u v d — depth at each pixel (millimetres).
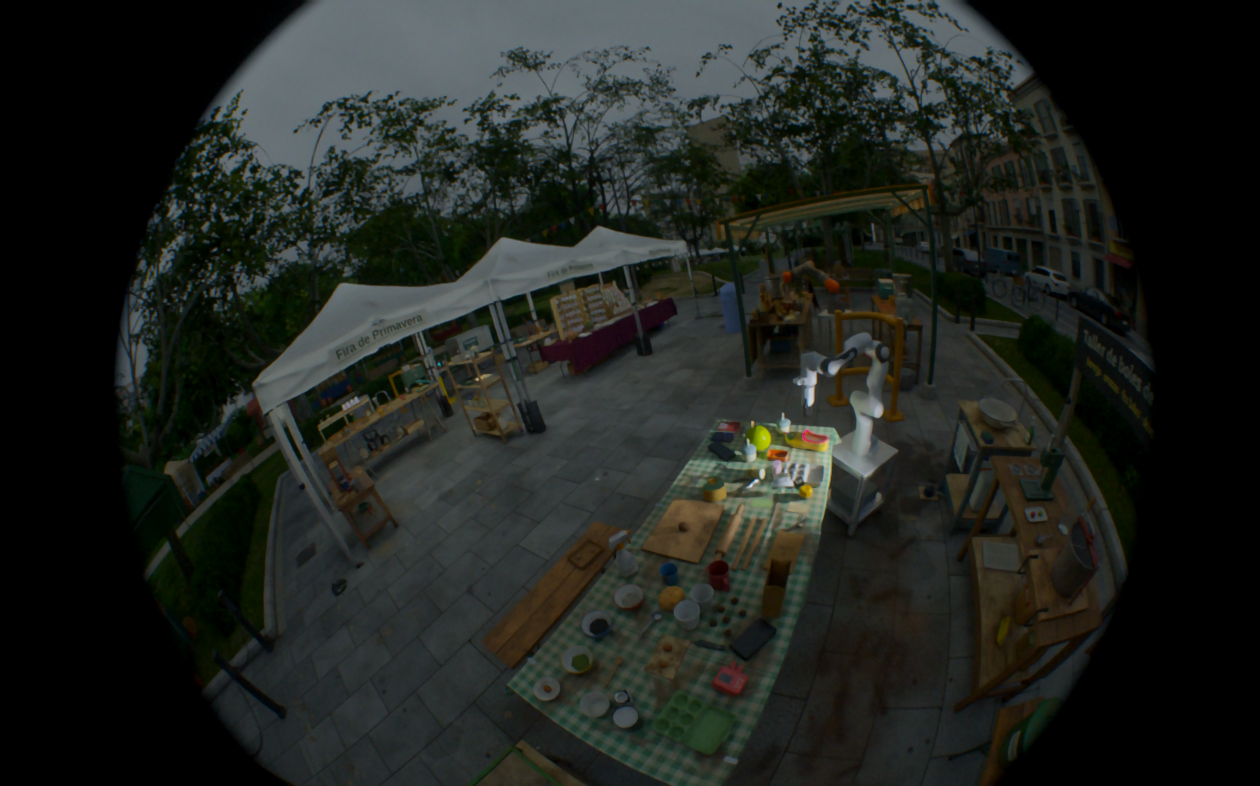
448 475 3925
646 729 672
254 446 10672
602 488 3087
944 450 2167
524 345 7033
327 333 2353
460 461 4227
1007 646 488
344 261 6118
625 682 844
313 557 2541
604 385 5665
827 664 1159
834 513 2097
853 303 7674
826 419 3214
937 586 1219
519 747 759
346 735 733
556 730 1124
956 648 812
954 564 1267
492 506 3138
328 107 3235
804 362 1634
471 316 13027
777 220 4569
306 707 765
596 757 968
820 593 1576
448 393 7622
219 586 1044
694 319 9028
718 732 616
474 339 9220
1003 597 722
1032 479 731
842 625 1330
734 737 588
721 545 1267
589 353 6133
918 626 1079
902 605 1251
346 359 2369
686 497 1663
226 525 1947
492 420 4626
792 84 6884
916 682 802
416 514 3207
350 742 695
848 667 1090
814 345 5292
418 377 5259
